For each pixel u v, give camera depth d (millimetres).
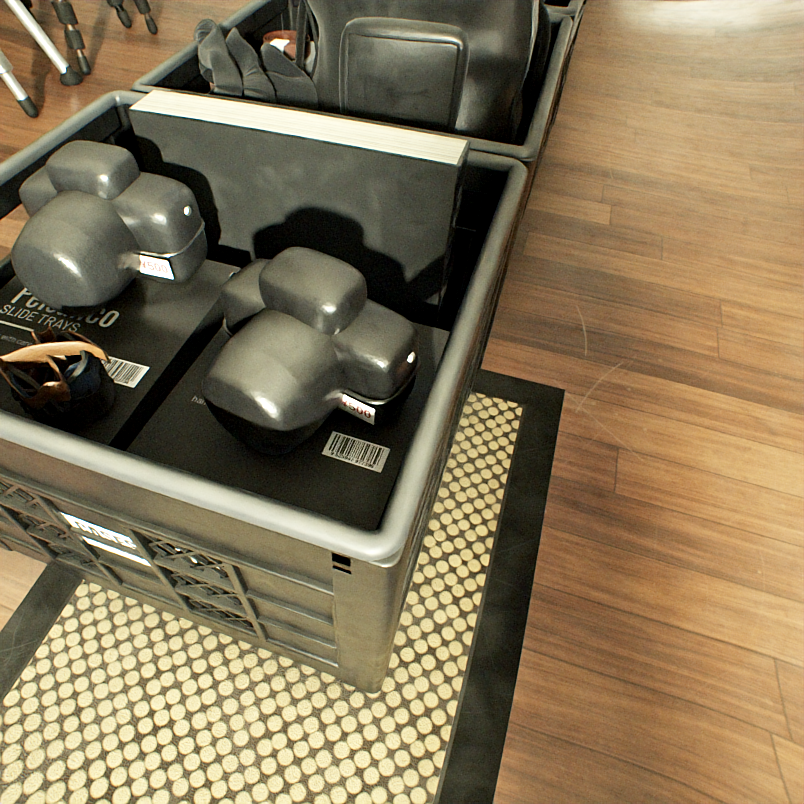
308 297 341
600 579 572
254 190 506
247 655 515
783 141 1164
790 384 744
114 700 488
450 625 536
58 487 358
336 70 636
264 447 363
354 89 630
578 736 483
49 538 469
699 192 1037
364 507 371
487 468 646
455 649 523
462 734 481
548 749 477
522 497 628
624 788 459
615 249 918
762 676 516
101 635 522
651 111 1245
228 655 515
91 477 304
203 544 342
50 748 464
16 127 1138
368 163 451
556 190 1024
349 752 469
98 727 474
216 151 487
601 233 944
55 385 345
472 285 384
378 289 548
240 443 401
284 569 333
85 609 537
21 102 1133
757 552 593
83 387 376
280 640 479
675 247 926
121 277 437
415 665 513
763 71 1373
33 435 299
